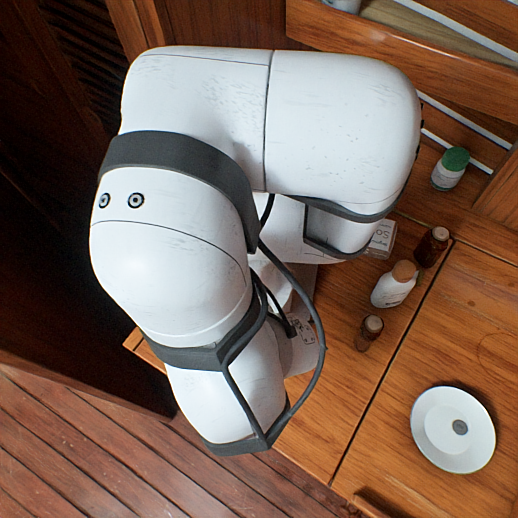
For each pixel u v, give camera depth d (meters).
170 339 0.245
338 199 0.260
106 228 0.196
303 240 0.408
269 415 0.318
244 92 0.220
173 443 1.318
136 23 0.462
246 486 1.263
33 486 1.285
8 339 0.566
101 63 0.571
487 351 0.649
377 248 0.689
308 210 0.415
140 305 0.201
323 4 0.607
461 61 0.556
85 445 1.325
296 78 0.220
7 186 1.241
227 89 0.220
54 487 1.281
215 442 0.337
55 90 0.714
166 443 1.318
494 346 0.652
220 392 0.281
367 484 0.579
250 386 0.285
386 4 0.666
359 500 0.547
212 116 0.217
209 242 0.198
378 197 0.255
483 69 0.550
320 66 0.222
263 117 0.220
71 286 1.156
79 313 1.038
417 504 0.569
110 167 0.204
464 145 0.759
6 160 1.318
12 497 1.277
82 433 1.341
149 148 0.201
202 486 1.268
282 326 0.445
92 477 1.288
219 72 0.223
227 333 0.260
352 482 0.580
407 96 0.224
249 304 0.273
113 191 0.200
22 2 0.557
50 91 0.729
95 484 1.280
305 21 0.634
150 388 1.297
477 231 0.735
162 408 1.280
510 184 0.666
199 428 0.308
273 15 0.623
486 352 0.648
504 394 0.623
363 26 0.591
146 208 0.193
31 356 0.600
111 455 1.312
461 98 0.596
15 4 0.573
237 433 0.311
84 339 0.925
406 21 0.649
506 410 0.614
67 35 0.565
